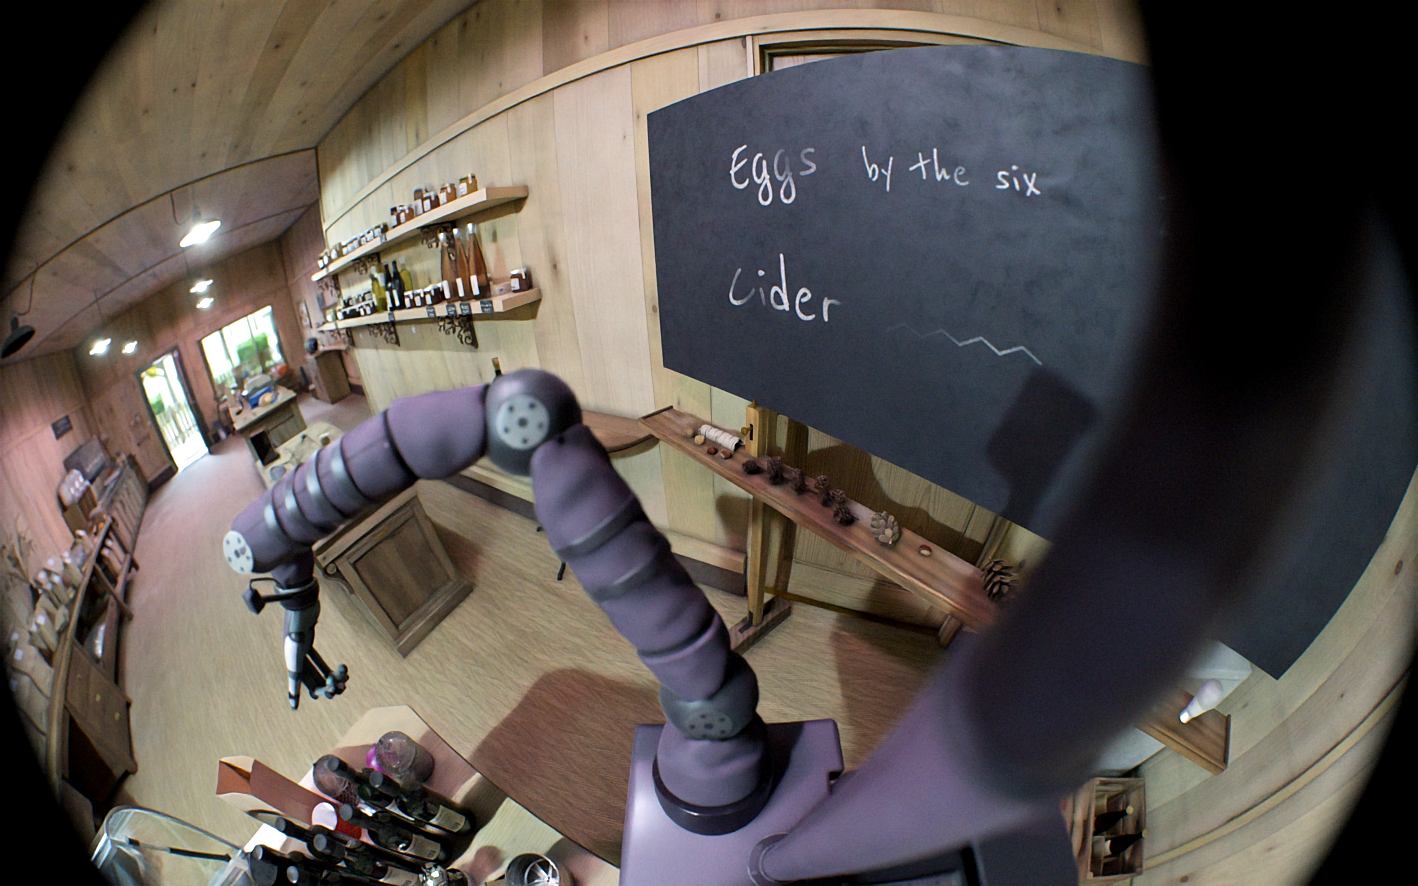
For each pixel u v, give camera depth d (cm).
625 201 122.2
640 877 35.3
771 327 97.5
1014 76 32.9
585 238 136.0
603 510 34.0
